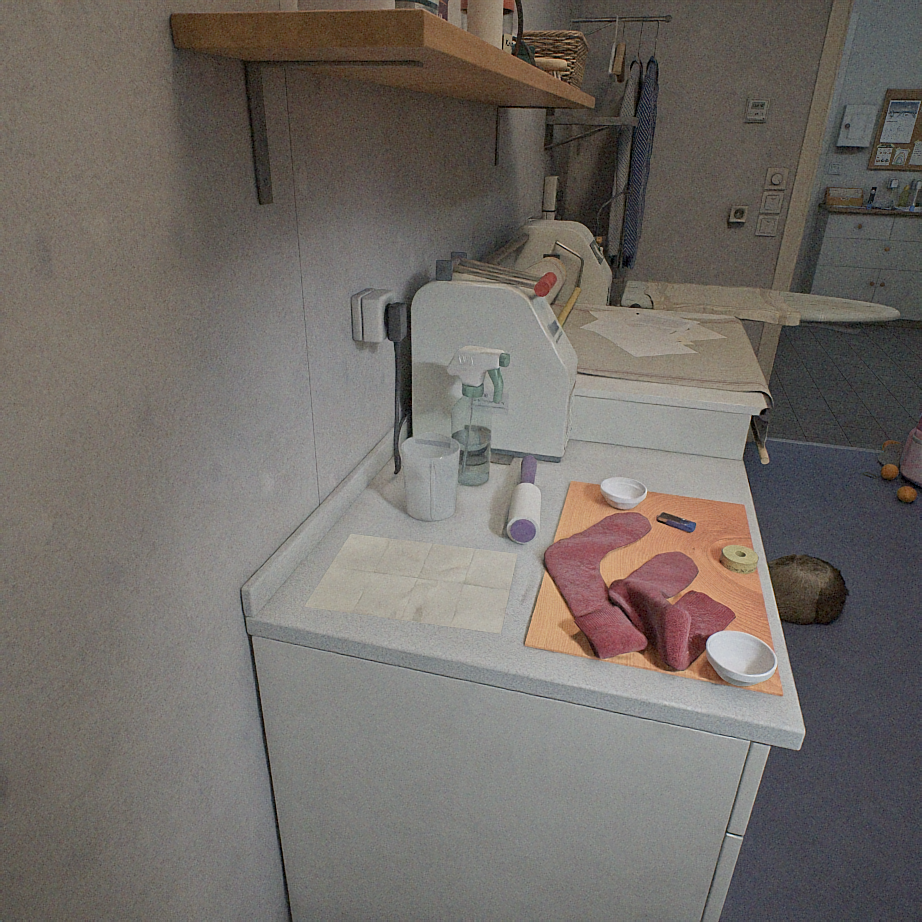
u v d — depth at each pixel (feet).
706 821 2.443
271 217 2.459
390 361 3.835
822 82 8.658
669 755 2.362
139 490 1.975
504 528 3.250
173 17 1.837
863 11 16.202
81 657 1.840
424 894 3.066
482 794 2.693
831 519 8.642
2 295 1.474
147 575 2.058
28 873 1.760
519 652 2.476
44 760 1.762
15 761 1.672
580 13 9.023
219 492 2.370
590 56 9.235
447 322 3.719
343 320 3.163
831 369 14.302
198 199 2.057
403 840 2.945
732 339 5.040
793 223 9.387
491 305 3.616
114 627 1.949
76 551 1.773
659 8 8.816
